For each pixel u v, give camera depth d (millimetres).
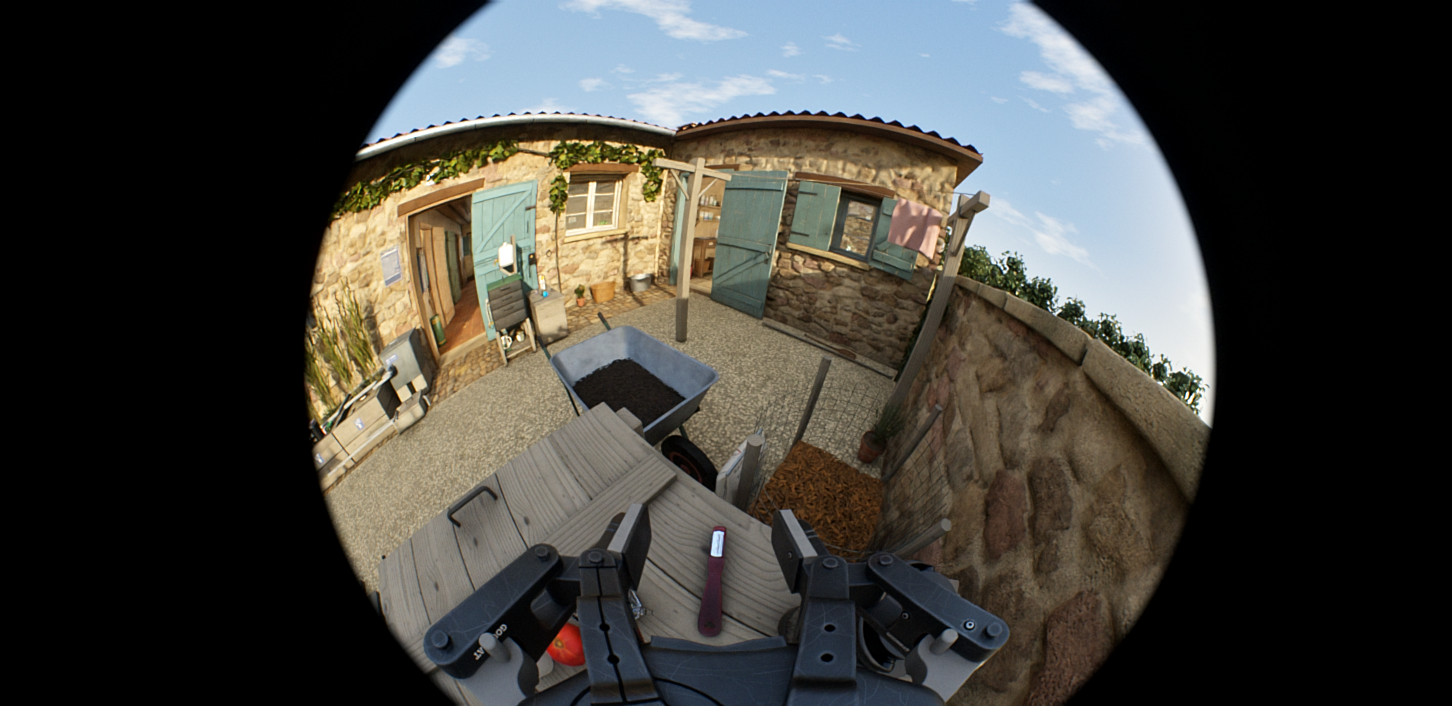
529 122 796
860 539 632
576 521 241
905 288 2466
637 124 1975
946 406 972
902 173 1861
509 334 2128
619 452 388
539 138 1174
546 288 2248
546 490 271
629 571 56
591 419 431
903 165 1803
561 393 1609
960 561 327
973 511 404
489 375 1462
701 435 1613
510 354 1685
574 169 1946
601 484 324
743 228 3041
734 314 3473
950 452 725
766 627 189
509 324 1558
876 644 60
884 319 2758
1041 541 129
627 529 69
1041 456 247
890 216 2125
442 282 1560
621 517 80
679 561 256
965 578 257
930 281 2259
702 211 4546
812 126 1988
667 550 266
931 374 1382
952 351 1092
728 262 3400
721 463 1454
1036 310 351
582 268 2971
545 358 1916
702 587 230
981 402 639
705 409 1830
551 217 2096
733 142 2597
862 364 2786
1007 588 131
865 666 52
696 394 1071
